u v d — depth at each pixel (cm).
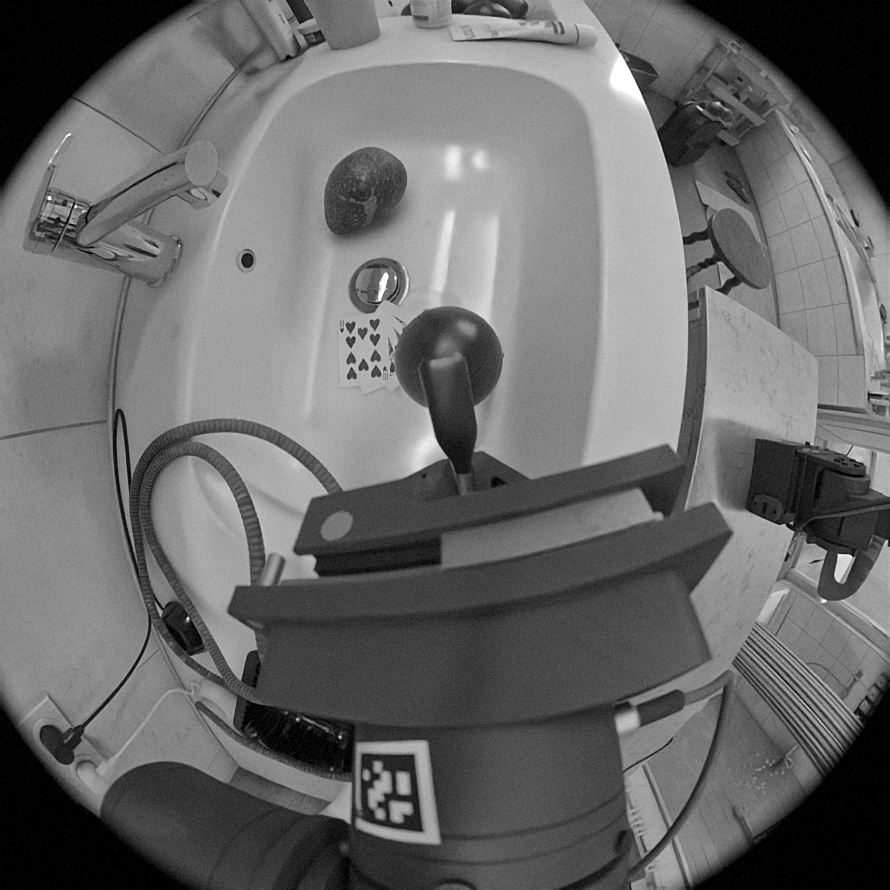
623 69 10.5
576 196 17.3
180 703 23.4
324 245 26.4
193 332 17.6
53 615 8.8
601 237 15.4
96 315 14.5
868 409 34.2
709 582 28.5
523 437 25.5
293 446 21.2
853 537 8.3
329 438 29.7
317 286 27.1
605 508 5.1
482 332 20.4
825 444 90.4
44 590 8.6
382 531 6.0
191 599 21.3
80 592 13.3
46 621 7.6
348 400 29.2
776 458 21.8
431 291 27.3
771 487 22.4
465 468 10.4
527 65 12.1
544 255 22.7
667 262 15.1
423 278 27.1
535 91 14.4
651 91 64.6
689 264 87.6
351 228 24.1
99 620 14.9
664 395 16.5
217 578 20.5
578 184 16.7
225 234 16.9
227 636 21.6
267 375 25.9
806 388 23.3
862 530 7.3
